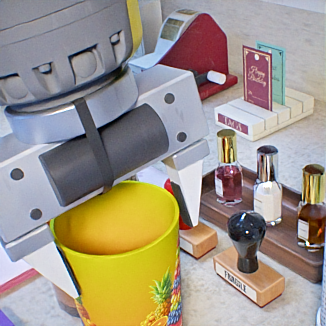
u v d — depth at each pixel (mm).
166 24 757
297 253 452
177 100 307
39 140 273
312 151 632
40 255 303
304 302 434
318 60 721
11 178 271
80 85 254
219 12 835
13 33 229
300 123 694
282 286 435
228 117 682
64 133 268
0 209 273
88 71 251
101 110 269
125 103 279
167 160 337
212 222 529
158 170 605
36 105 267
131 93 285
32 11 226
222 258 458
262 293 422
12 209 276
